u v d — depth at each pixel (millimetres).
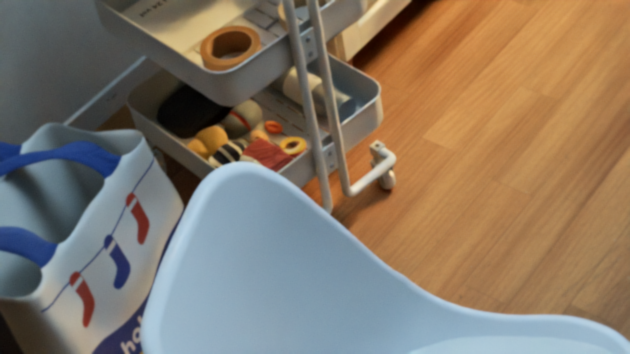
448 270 2160
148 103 2318
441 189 2307
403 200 2301
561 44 2563
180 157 2187
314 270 1358
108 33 2521
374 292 1446
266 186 1271
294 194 1298
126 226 1972
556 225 2198
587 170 2285
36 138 2100
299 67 1931
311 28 1913
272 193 1278
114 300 1951
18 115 2397
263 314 1300
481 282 2129
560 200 2240
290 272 1328
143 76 2646
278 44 1898
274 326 1320
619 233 2160
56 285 1825
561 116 2403
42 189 2105
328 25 1963
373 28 2418
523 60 2543
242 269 1263
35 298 1774
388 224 2263
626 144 2319
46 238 2092
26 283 2083
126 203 1972
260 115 2250
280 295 1323
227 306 1238
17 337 1849
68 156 1951
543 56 2543
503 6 2686
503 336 1491
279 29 2039
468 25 2655
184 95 2319
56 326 1819
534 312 2063
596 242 2154
